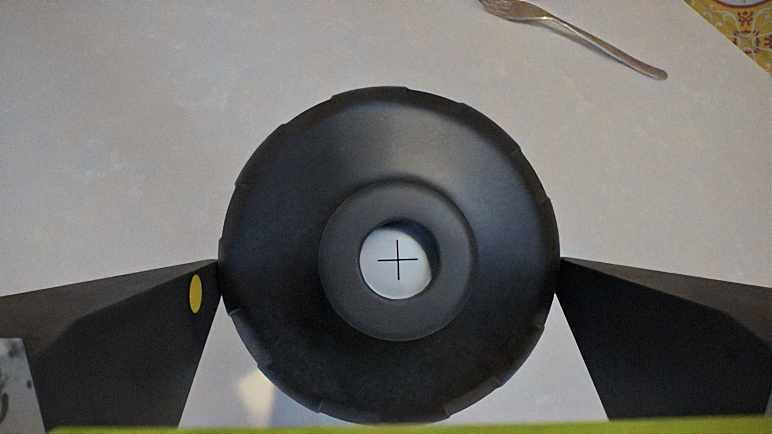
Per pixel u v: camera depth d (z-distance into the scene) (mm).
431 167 96
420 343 95
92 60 368
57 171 329
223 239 99
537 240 98
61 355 51
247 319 96
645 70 459
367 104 98
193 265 97
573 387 328
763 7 467
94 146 340
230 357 300
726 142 443
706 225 401
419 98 100
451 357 96
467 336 96
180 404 83
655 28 490
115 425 62
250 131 366
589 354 92
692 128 443
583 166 404
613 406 83
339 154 96
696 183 417
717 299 63
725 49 496
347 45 414
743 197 420
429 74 416
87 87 358
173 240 323
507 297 96
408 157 96
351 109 98
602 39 470
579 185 396
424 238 81
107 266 309
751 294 66
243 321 97
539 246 98
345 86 397
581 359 337
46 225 313
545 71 440
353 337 94
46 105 347
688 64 477
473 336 96
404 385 95
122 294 68
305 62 400
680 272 379
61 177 328
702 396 60
